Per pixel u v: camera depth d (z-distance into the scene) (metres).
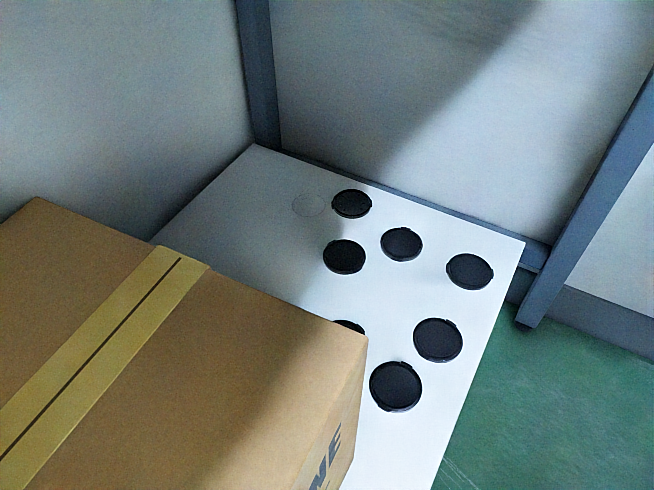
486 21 0.571
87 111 0.550
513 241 0.690
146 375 0.291
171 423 0.272
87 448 0.263
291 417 0.273
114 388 0.285
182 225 0.714
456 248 0.682
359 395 0.360
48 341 0.306
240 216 0.726
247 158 0.815
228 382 0.287
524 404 0.744
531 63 0.577
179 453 0.261
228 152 0.826
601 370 0.781
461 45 0.605
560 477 0.676
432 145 0.730
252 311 0.320
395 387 0.539
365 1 0.629
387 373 0.550
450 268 0.648
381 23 0.638
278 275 0.652
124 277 0.339
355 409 0.368
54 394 0.283
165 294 0.329
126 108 0.597
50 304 0.324
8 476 0.254
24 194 0.520
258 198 0.751
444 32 0.604
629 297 0.738
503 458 0.693
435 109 0.685
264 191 0.761
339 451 0.371
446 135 0.705
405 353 0.575
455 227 0.708
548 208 0.702
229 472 0.254
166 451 0.262
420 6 0.598
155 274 0.340
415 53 0.643
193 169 0.759
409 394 0.533
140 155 0.648
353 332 0.309
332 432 0.309
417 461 0.495
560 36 0.542
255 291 0.330
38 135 0.508
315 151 0.867
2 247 0.358
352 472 0.489
